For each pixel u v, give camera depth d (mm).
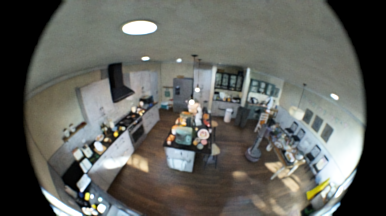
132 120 2586
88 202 371
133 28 262
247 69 3733
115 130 2019
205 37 482
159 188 1720
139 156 2466
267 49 426
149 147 2862
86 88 1082
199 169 2332
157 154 2659
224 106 4699
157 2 135
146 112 3173
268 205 1129
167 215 1155
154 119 3840
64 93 683
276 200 1162
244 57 993
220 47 712
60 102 603
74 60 318
